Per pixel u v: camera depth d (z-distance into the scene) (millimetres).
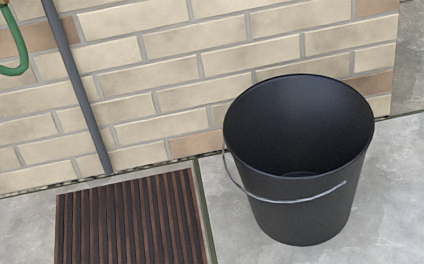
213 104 1439
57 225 1439
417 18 1808
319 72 1418
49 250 1395
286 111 1354
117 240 1386
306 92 1321
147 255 1347
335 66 1413
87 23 1240
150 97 1392
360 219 1344
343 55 1395
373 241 1301
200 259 1316
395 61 1689
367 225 1330
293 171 1454
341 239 1314
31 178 1506
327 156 1397
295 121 1370
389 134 1506
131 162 1520
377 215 1345
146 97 1391
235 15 1284
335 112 1315
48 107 1367
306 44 1358
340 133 1332
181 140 1496
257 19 1295
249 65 1373
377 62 1425
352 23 1341
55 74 1312
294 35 1338
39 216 1469
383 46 1396
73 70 1282
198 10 1259
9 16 1051
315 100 1326
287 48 1357
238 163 1183
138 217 1417
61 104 1367
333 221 1258
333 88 1285
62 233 1414
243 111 1297
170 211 1424
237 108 1277
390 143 1485
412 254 1267
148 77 1354
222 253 1329
